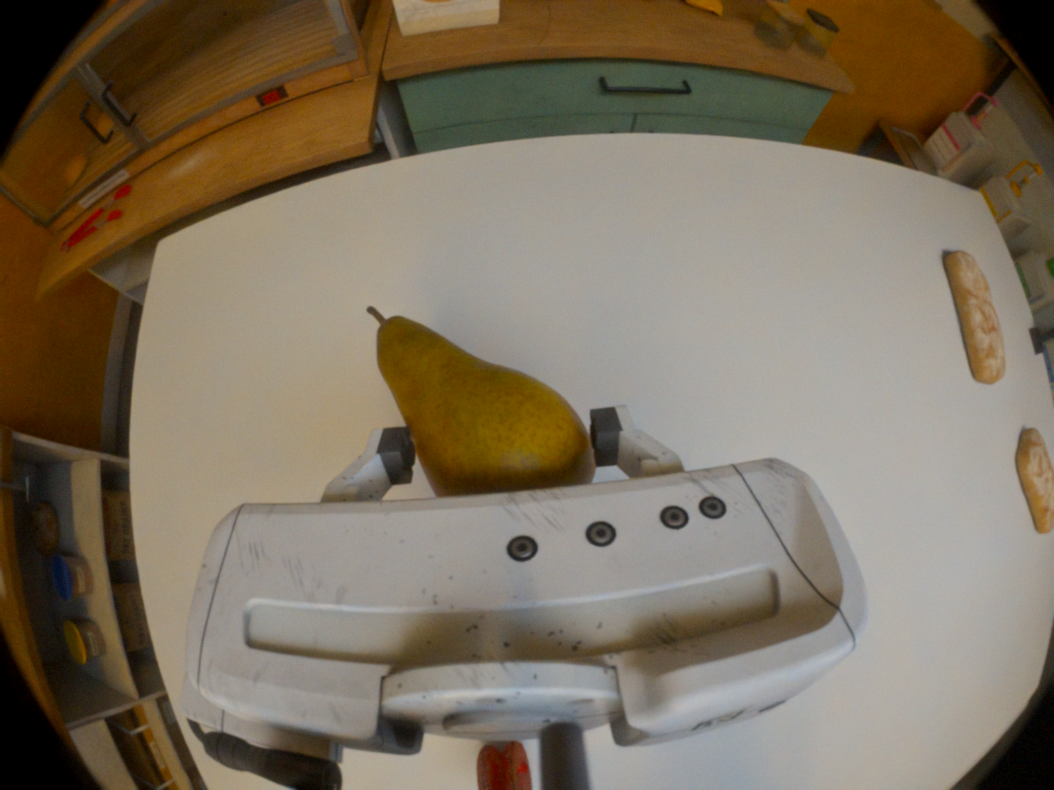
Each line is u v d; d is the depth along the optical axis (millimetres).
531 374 461
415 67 528
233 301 481
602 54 548
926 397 460
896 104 1006
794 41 569
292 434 444
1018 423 451
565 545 111
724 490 120
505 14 549
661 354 467
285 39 553
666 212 509
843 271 499
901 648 381
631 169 525
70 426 989
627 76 635
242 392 454
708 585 100
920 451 443
